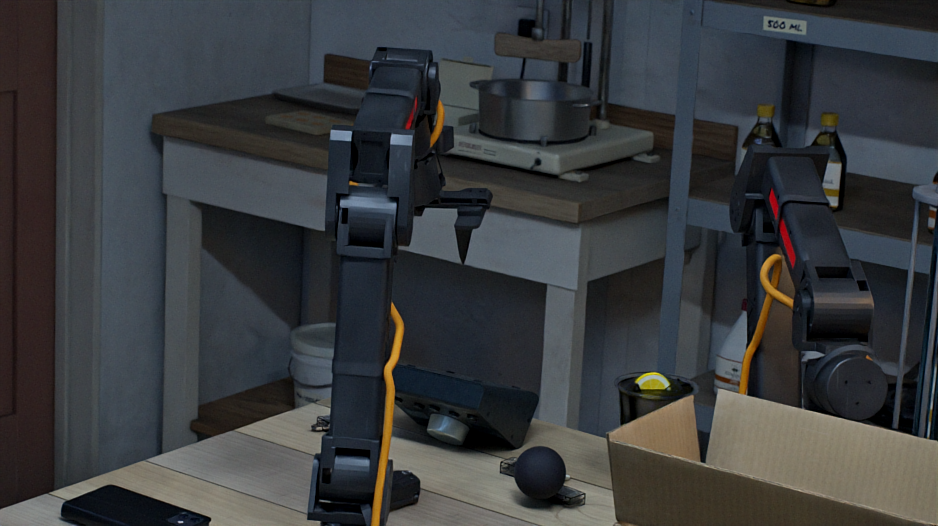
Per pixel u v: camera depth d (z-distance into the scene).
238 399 5.089
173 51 4.883
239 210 4.707
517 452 2.805
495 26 4.922
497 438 2.800
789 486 1.952
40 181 4.783
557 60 4.449
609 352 4.883
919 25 3.879
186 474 2.672
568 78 4.830
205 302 5.116
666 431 2.162
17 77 4.678
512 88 4.584
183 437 4.924
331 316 5.265
